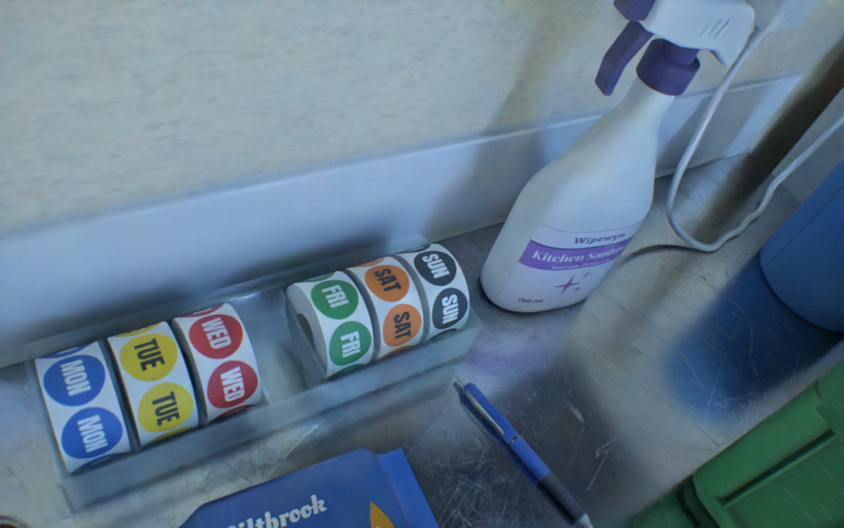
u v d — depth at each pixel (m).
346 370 0.437
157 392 0.359
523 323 0.533
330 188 0.447
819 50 0.700
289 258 0.483
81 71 0.302
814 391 0.369
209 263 0.441
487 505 0.430
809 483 0.391
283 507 0.353
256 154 0.399
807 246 0.595
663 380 0.532
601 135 0.432
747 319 0.601
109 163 0.349
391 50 0.391
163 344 0.370
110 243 0.381
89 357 0.356
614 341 0.545
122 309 0.431
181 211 0.392
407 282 0.442
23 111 0.302
